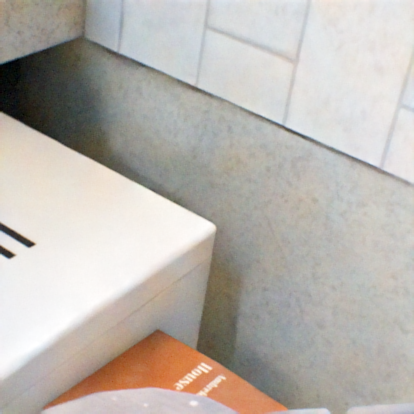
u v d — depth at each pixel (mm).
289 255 670
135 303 505
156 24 646
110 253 513
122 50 677
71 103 753
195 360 522
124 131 727
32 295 472
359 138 579
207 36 622
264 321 714
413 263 605
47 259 500
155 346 528
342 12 551
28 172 577
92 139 754
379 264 623
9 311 458
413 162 562
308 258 660
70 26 679
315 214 640
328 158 614
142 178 736
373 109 564
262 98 614
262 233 678
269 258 684
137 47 667
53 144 612
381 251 617
